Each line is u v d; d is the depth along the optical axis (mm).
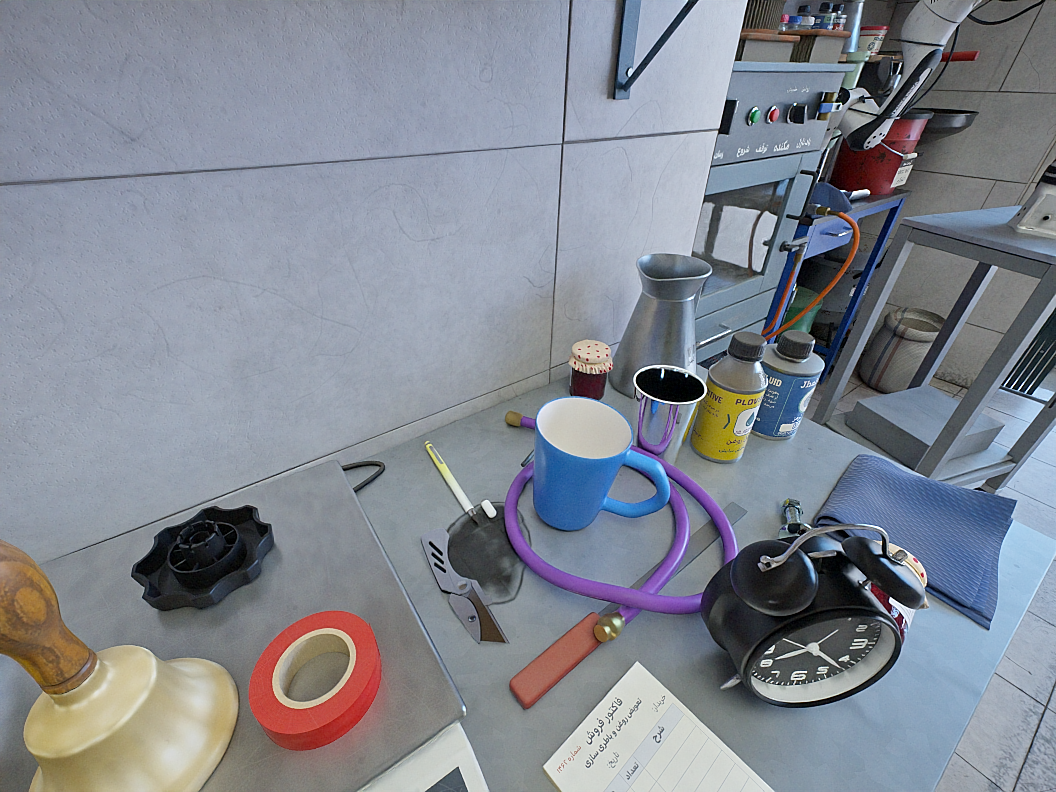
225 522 352
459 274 531
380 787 246
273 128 372
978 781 1039
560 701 353
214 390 433
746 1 602
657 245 717
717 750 323
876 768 325
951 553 462
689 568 448
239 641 286
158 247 363
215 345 417
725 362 524
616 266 683
